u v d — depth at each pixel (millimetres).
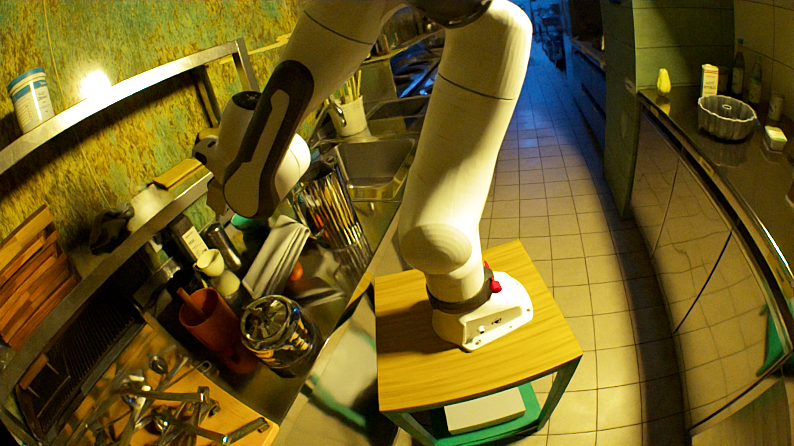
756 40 745
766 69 706
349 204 809
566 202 1943
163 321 573
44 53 386
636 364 793
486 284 514
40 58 374
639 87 1268
